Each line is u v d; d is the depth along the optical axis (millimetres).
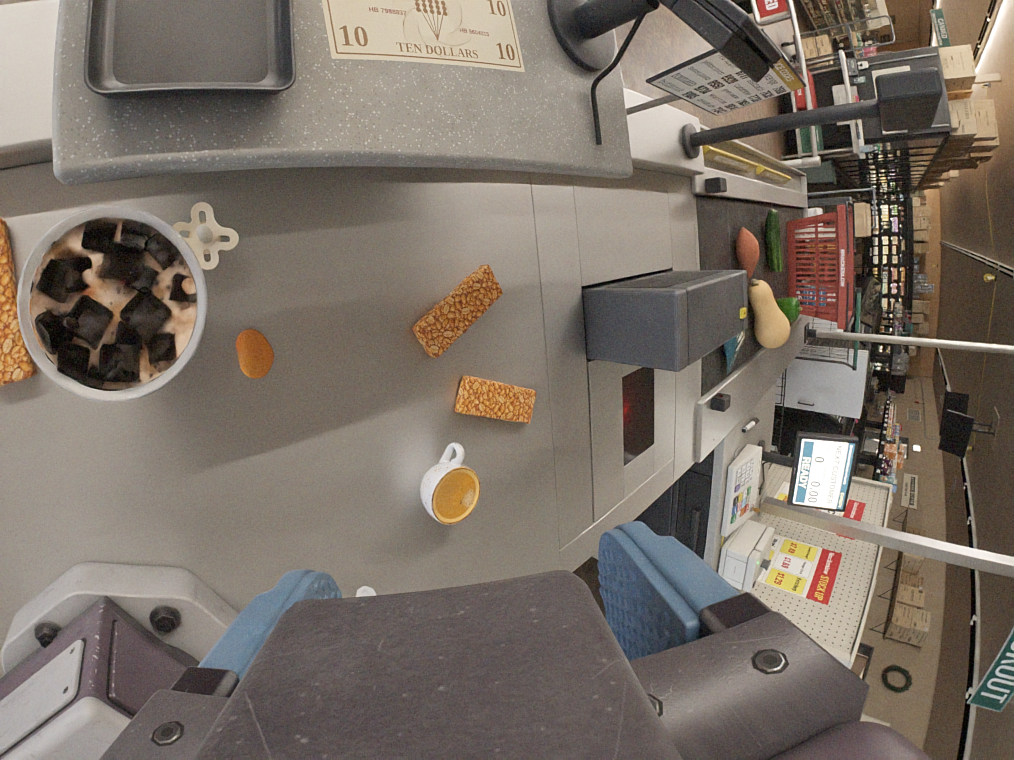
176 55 157
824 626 934
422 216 432
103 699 141
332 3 202
